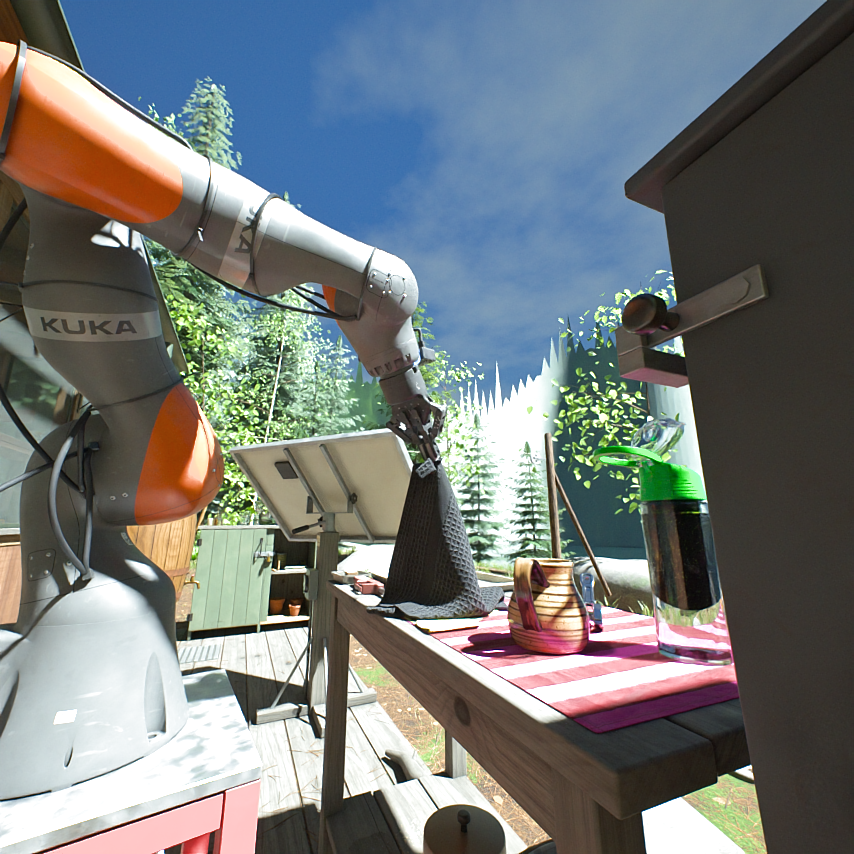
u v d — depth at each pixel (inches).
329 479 79.62
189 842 27.45
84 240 19.55
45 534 20.77
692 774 10.88
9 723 17.98
